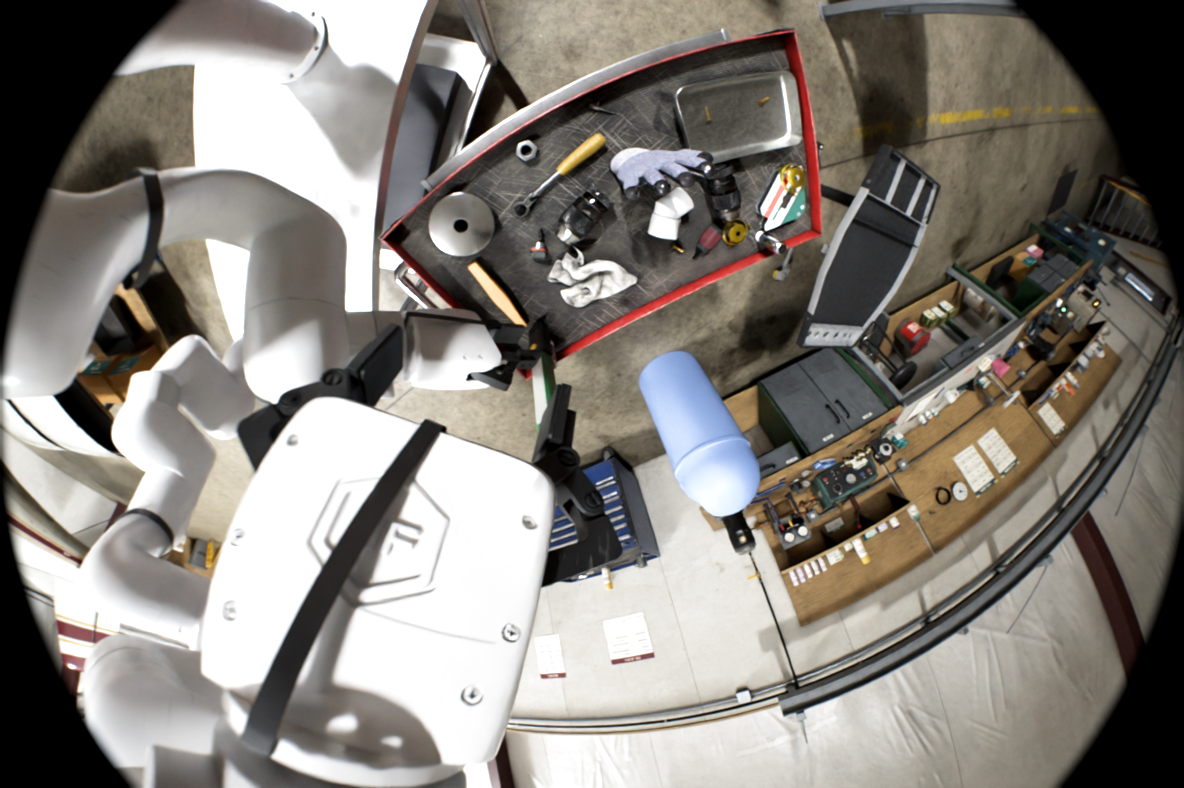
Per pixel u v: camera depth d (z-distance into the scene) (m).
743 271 1.514
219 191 0.058
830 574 1.710
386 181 0.350
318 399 0.078
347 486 0.069
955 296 1.660
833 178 1.061
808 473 1.662
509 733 2.211
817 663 1.429
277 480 0.059
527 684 2.264
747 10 0.453
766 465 1.749
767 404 2.081
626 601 2.368
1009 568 0.698
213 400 0.229
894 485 1.747
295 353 0.121
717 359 2.055
